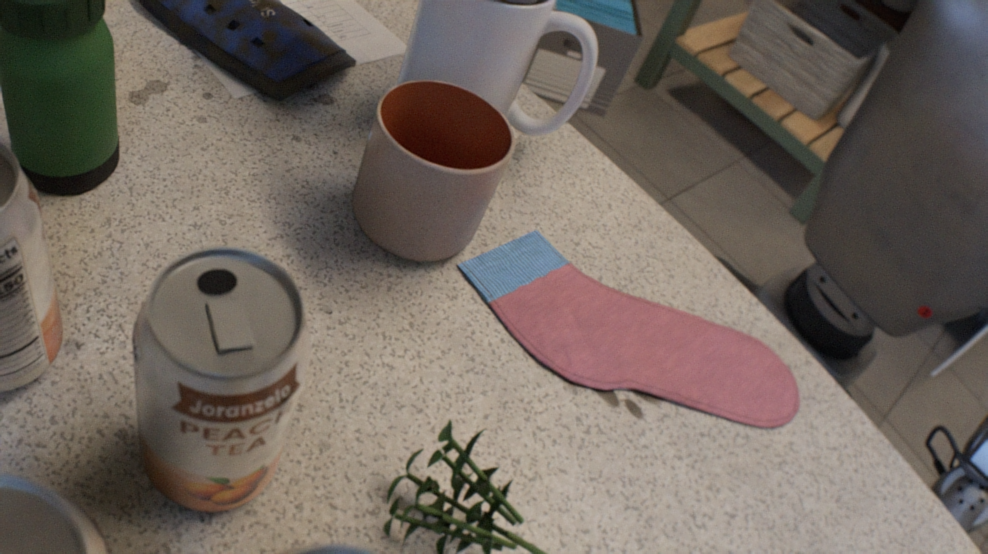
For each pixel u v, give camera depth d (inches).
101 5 14.64
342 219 17.57
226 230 17.07
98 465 12.97
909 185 17.56
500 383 14.72
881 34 73.30
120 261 16.22
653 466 13.52
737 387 14.79
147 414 10.47
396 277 16.47
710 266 17.42
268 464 11.44
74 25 14.21
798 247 69.41
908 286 18.35
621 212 18.52
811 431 14.13
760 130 83.56
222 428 9.65
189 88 20.59
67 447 13.16
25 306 12.06
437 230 15.59
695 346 15.53
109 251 16.39
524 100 21.54
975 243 15.89
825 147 68.24
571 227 17.98
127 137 19.01
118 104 19.90
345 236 17.21
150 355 9.57
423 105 16.85
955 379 58.11
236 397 9.28
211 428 9.66
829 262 21.15
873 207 19.00
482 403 14.38
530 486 13.17
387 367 14.84
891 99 17.72
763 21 72.57
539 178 19.16
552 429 14.03
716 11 105.26
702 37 80.97
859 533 12.40
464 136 17.01
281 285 10.22
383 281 16.37
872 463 13.55
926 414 55.19
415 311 15.85
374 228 16.43
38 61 14.59
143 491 12.71
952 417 54.95
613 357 15.18
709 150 79.36
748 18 74.33
